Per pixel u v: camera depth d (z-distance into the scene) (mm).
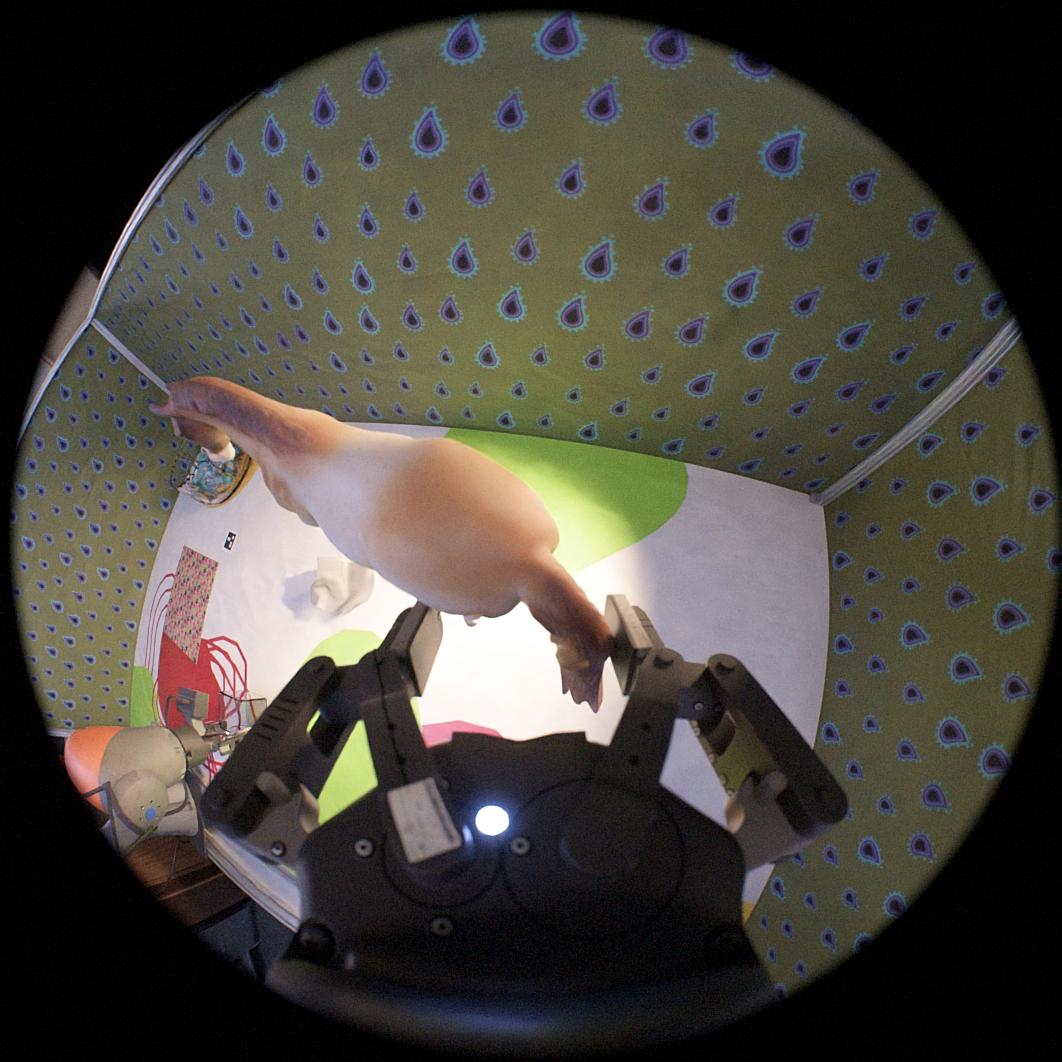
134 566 538
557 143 141
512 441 598
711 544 497
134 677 485
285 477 89
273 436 82
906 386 212
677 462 554
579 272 272
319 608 519
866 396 264
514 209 212
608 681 443
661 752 51
